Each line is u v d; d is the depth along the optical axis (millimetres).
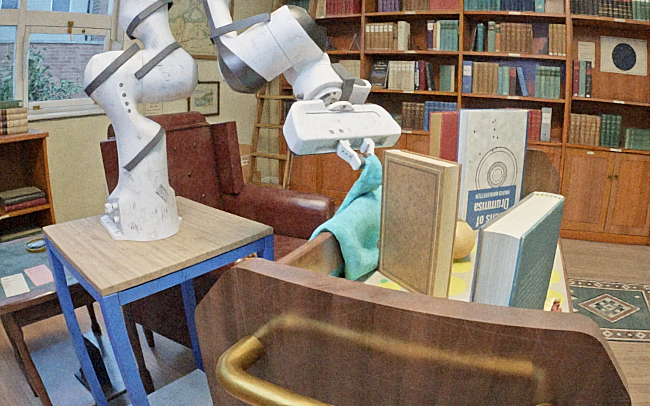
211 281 1156
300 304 258
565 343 191
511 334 204
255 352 269
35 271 814
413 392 233
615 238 2692
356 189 617
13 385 902
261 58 636
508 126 716
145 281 600
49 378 863
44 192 1811
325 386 261
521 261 238
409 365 232
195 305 1109
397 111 3761
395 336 233
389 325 234
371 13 3416
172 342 1515
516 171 739
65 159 2291
